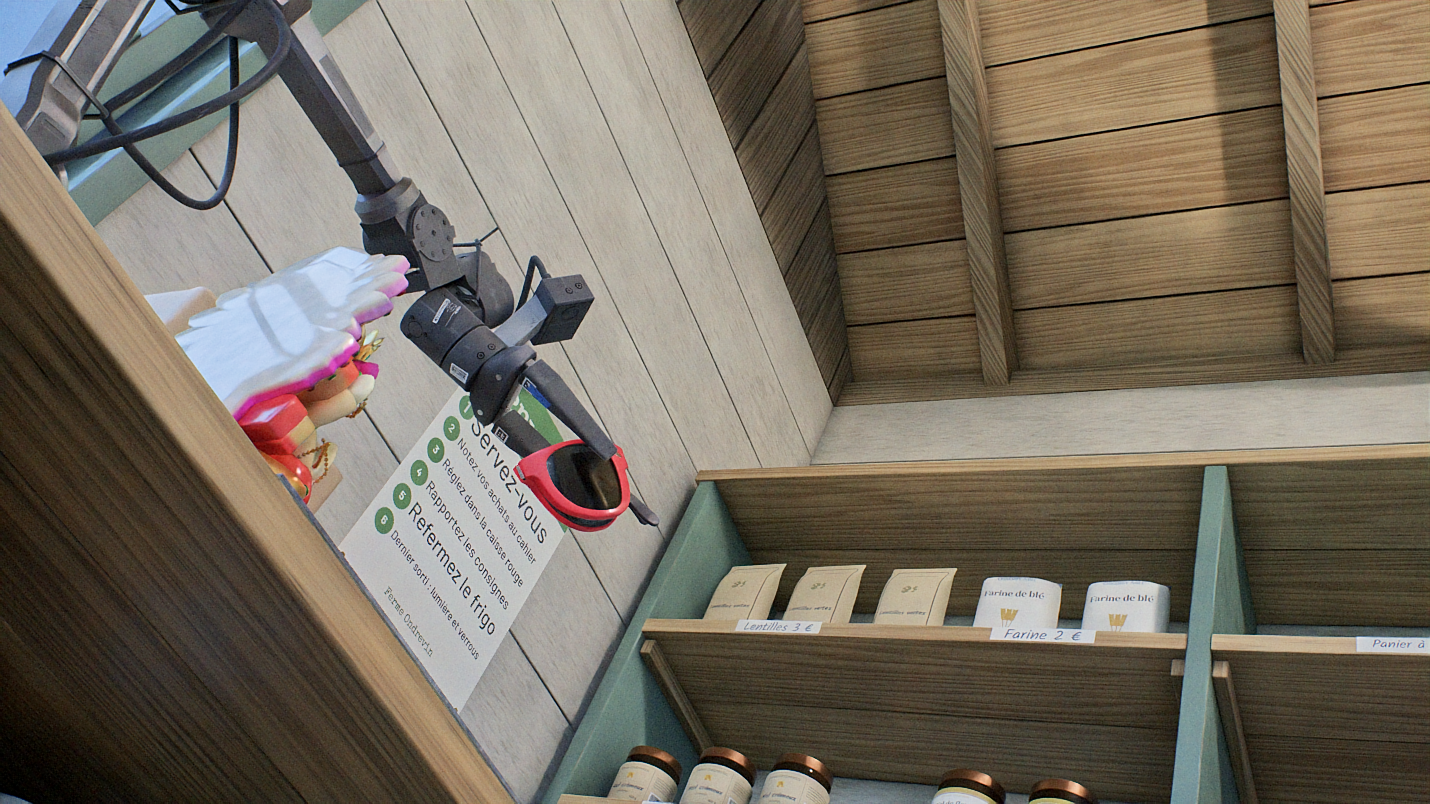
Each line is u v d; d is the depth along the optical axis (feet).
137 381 2.015
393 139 5.267
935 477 6.486
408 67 5.376
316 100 3.543
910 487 6.590
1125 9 8.035
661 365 7.004
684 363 7.226
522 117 6.055
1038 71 8.343
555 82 6.297
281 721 2.615
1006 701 5.725
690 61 7.508
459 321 3.797
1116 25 8.078
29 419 2.177
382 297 2.662
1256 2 7.709
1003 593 5.916
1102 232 8.388
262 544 2.208
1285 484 5.808
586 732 5.916
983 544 6.687
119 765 3.050
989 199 8.420
